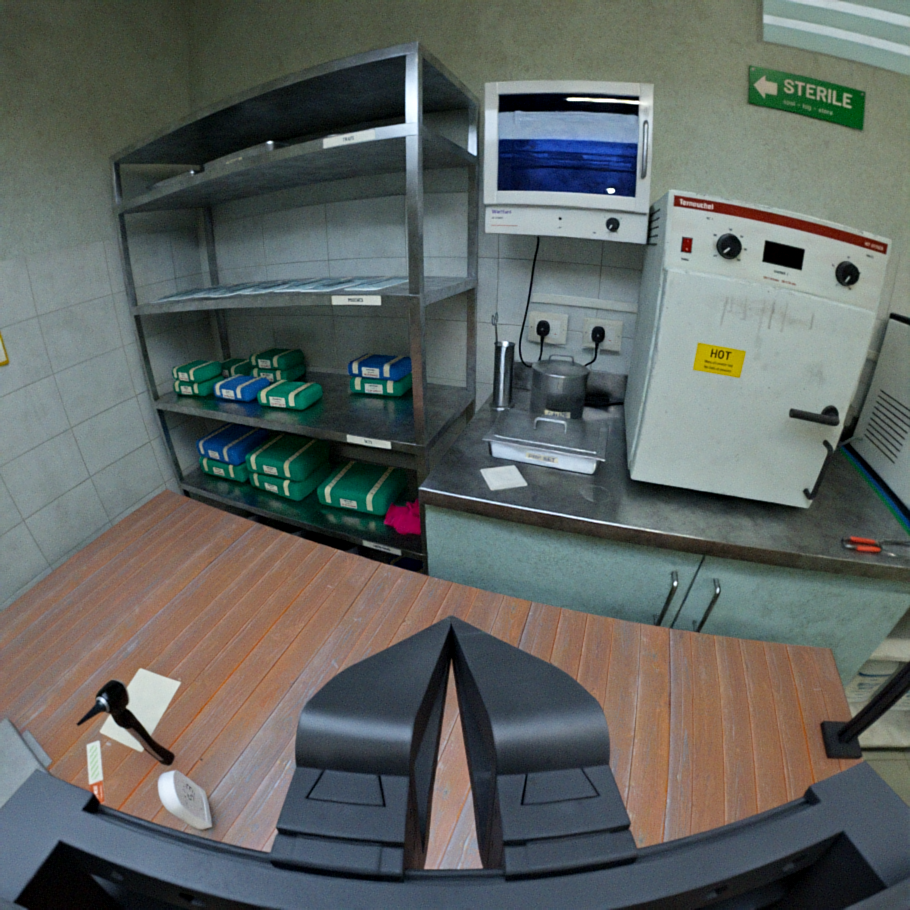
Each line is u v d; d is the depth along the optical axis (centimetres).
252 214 133.4
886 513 69.1
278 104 80.5
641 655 58.2
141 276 125.0
